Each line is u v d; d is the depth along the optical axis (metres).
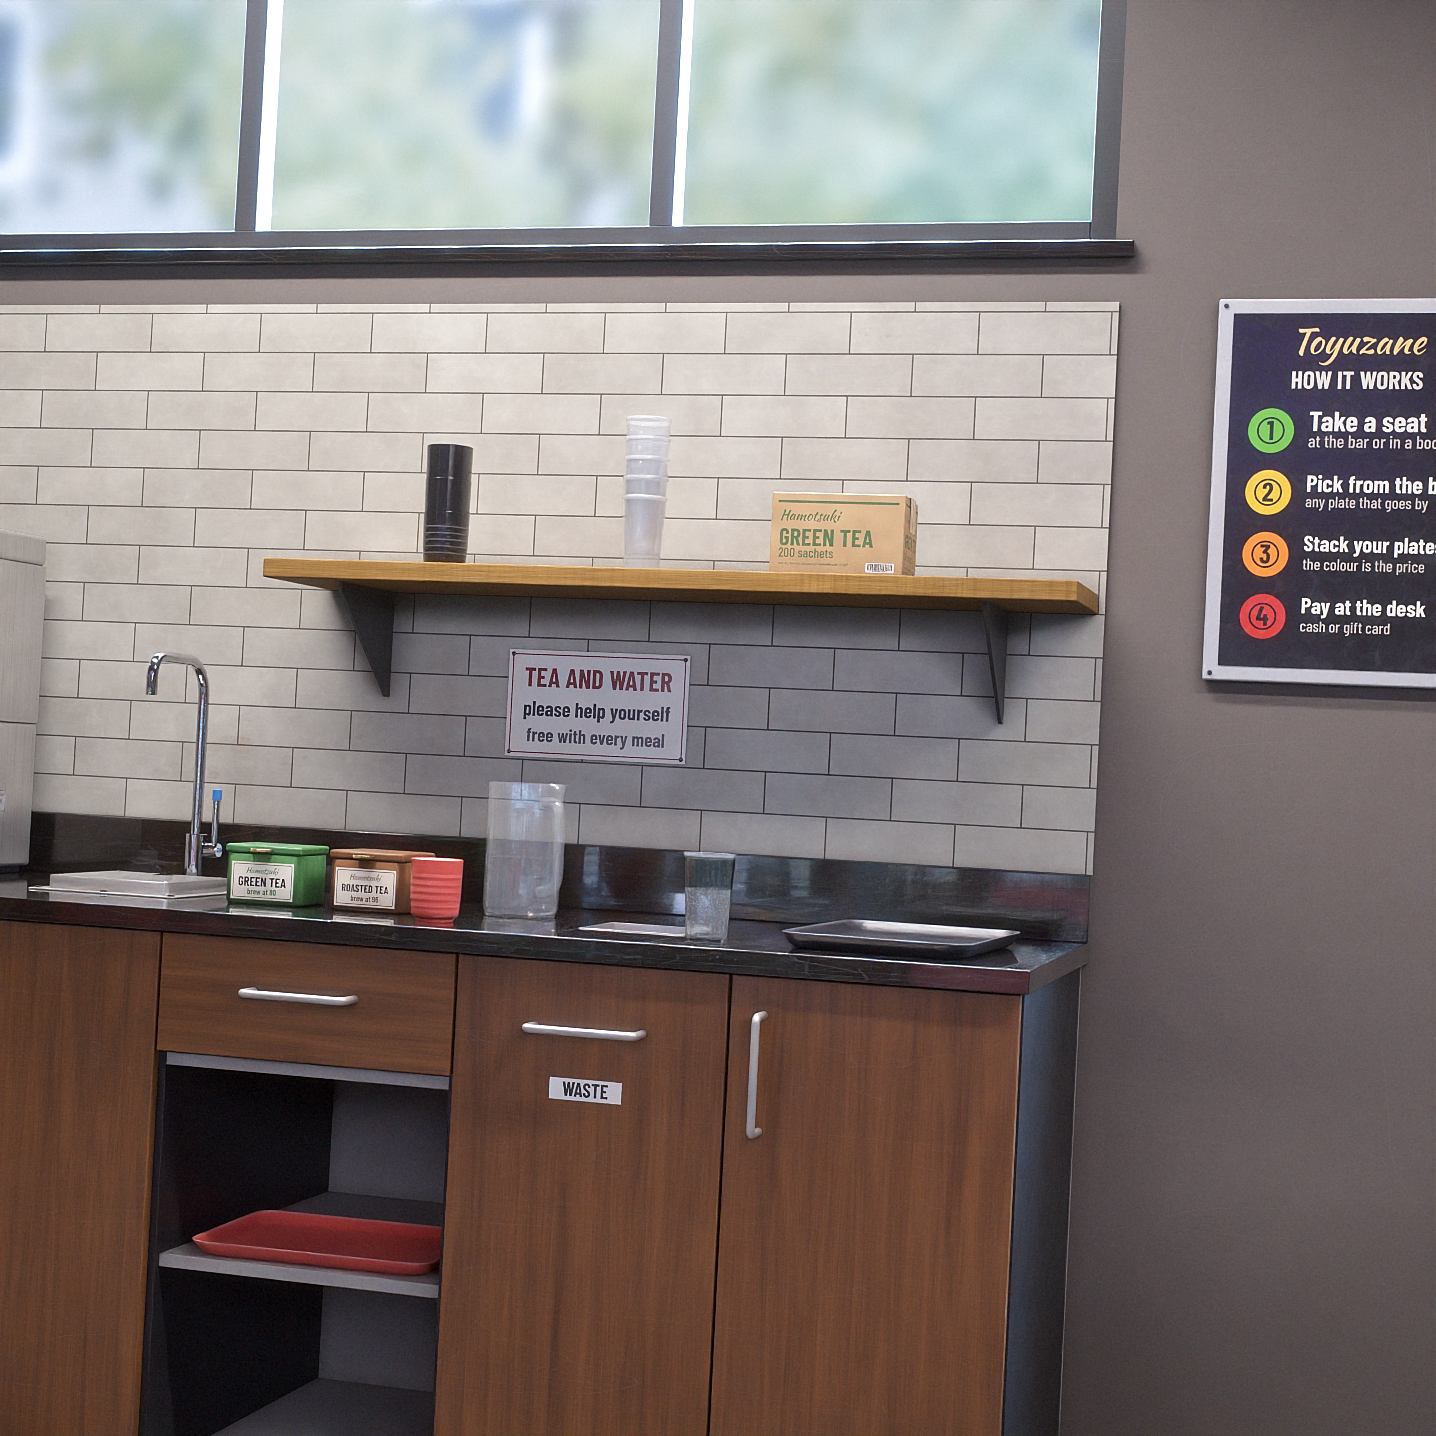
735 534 3.771
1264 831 3.546
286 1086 3.740
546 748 3.840
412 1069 3.248
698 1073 3.141
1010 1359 3.064
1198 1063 3.559
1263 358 3.551
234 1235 3.486
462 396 3.902
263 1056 3.307
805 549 3.520
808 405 3.747
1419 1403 3.459
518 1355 3.194
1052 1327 3.458
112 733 4.050
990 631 3.497
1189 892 3.572
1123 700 3.607
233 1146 3.575
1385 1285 3.478
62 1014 3.392
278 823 3.962
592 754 3.819
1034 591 3.395
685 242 3.864
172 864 4.000
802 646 3.736
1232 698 3.565
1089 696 3.614
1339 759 3.521
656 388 3.814
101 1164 3.368
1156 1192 3.569
